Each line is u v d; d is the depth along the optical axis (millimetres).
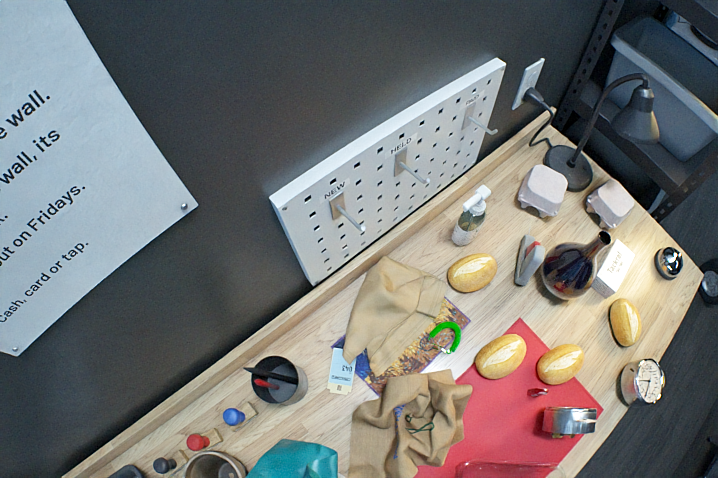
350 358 677
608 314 698
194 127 290
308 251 556
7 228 205
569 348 631
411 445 564
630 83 775
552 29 588
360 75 380
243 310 597
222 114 301
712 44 1181
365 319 707
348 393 663
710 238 1713
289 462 549
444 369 675
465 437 613
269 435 630
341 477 560
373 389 662
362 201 556
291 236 492
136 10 183
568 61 771
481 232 796
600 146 1258
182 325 498
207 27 229
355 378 675
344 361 684
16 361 292
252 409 632
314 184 440
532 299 725
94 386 437
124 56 201
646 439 1282
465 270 711
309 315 729
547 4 507
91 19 165
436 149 594
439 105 496
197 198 353
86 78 188
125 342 426
